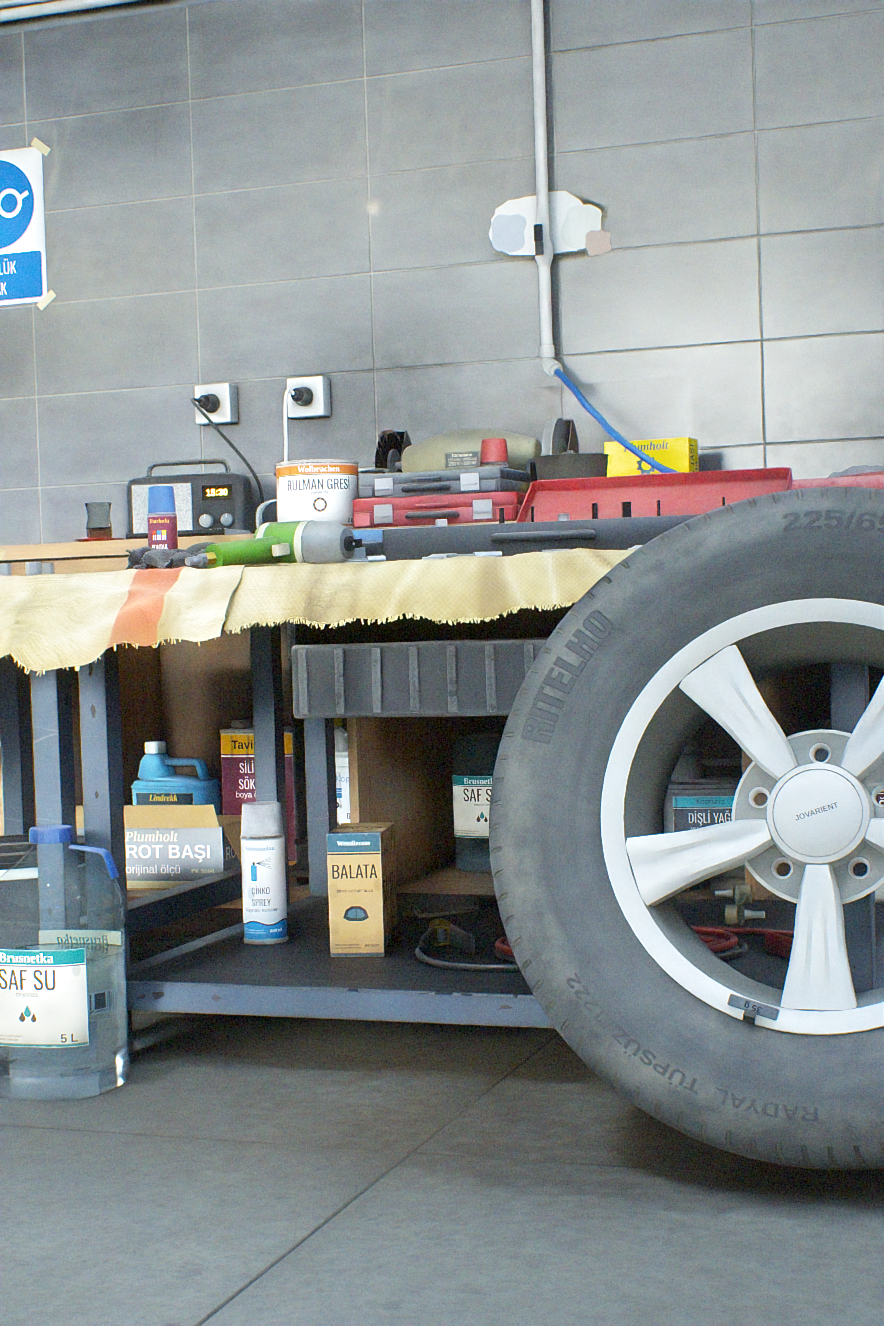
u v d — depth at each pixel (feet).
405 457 12.283
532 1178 6.460
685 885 6.384
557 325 12.990
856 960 7.186
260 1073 8.076
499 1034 8.672
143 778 13.125
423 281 13.295
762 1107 6.003
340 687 7.909
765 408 12.548
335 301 13.516
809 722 12.375
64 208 14.199
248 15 13.658
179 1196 6.389
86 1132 7.232
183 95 13.848
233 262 13.764
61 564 11.712
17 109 14.300
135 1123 7.339
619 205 12.821
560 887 6.387
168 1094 7.768
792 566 6.430
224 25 13.722
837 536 6.381
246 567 7.886
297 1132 7.132
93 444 14.188
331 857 8.586
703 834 6.381
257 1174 6.613
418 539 8.418
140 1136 7.147
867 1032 6.029
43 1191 6.495
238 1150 6.916
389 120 13.336
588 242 12.893
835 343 12.385
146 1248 5.869
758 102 12.493
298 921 9.642
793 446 12.497
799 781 6.318
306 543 8.816
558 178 12.952
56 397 14.277
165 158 13.913
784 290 12.481
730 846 6.359
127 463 14.101
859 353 12.337
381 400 13.428
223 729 12.828
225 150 13.754
